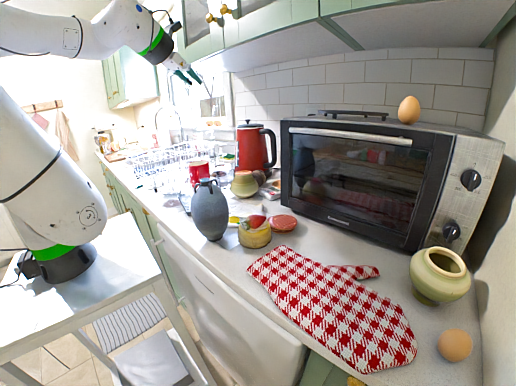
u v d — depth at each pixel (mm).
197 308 648
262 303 298
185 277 591
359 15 316
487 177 217
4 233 1371
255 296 311
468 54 352
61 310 291
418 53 442
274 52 626
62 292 331
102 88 2019
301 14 367
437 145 260
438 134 254
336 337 220
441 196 278
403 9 262
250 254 410
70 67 1685
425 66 443
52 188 216
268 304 295
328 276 318
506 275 178
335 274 321
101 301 325
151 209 620
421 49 432
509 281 167
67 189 238
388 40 430
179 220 550
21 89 1390
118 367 648
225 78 1022
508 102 253
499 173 272
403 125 307
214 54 613
